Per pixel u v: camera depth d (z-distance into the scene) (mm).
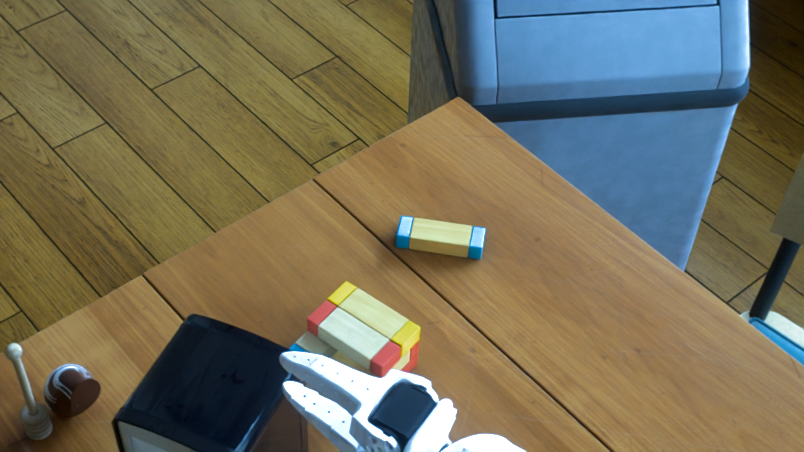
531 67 1422
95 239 2107
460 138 1228
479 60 1414
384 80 2403
